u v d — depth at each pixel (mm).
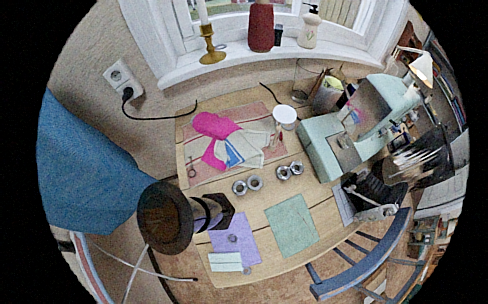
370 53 430
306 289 651
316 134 314
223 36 324
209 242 271
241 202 312
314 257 247
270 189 324
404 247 568
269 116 408
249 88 463
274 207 305
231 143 361
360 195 247
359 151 294
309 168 343
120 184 139
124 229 596
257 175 338
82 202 59
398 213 203
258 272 238
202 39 308
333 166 281
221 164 344
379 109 133
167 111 426
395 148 320
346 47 406
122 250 451
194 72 293
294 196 314
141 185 195
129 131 402
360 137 194
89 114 202
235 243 264
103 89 189
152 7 101
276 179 334
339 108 424
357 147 299
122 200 143
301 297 613
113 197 123
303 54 332
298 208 302
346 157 289
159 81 276
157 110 397
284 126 390
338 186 318
